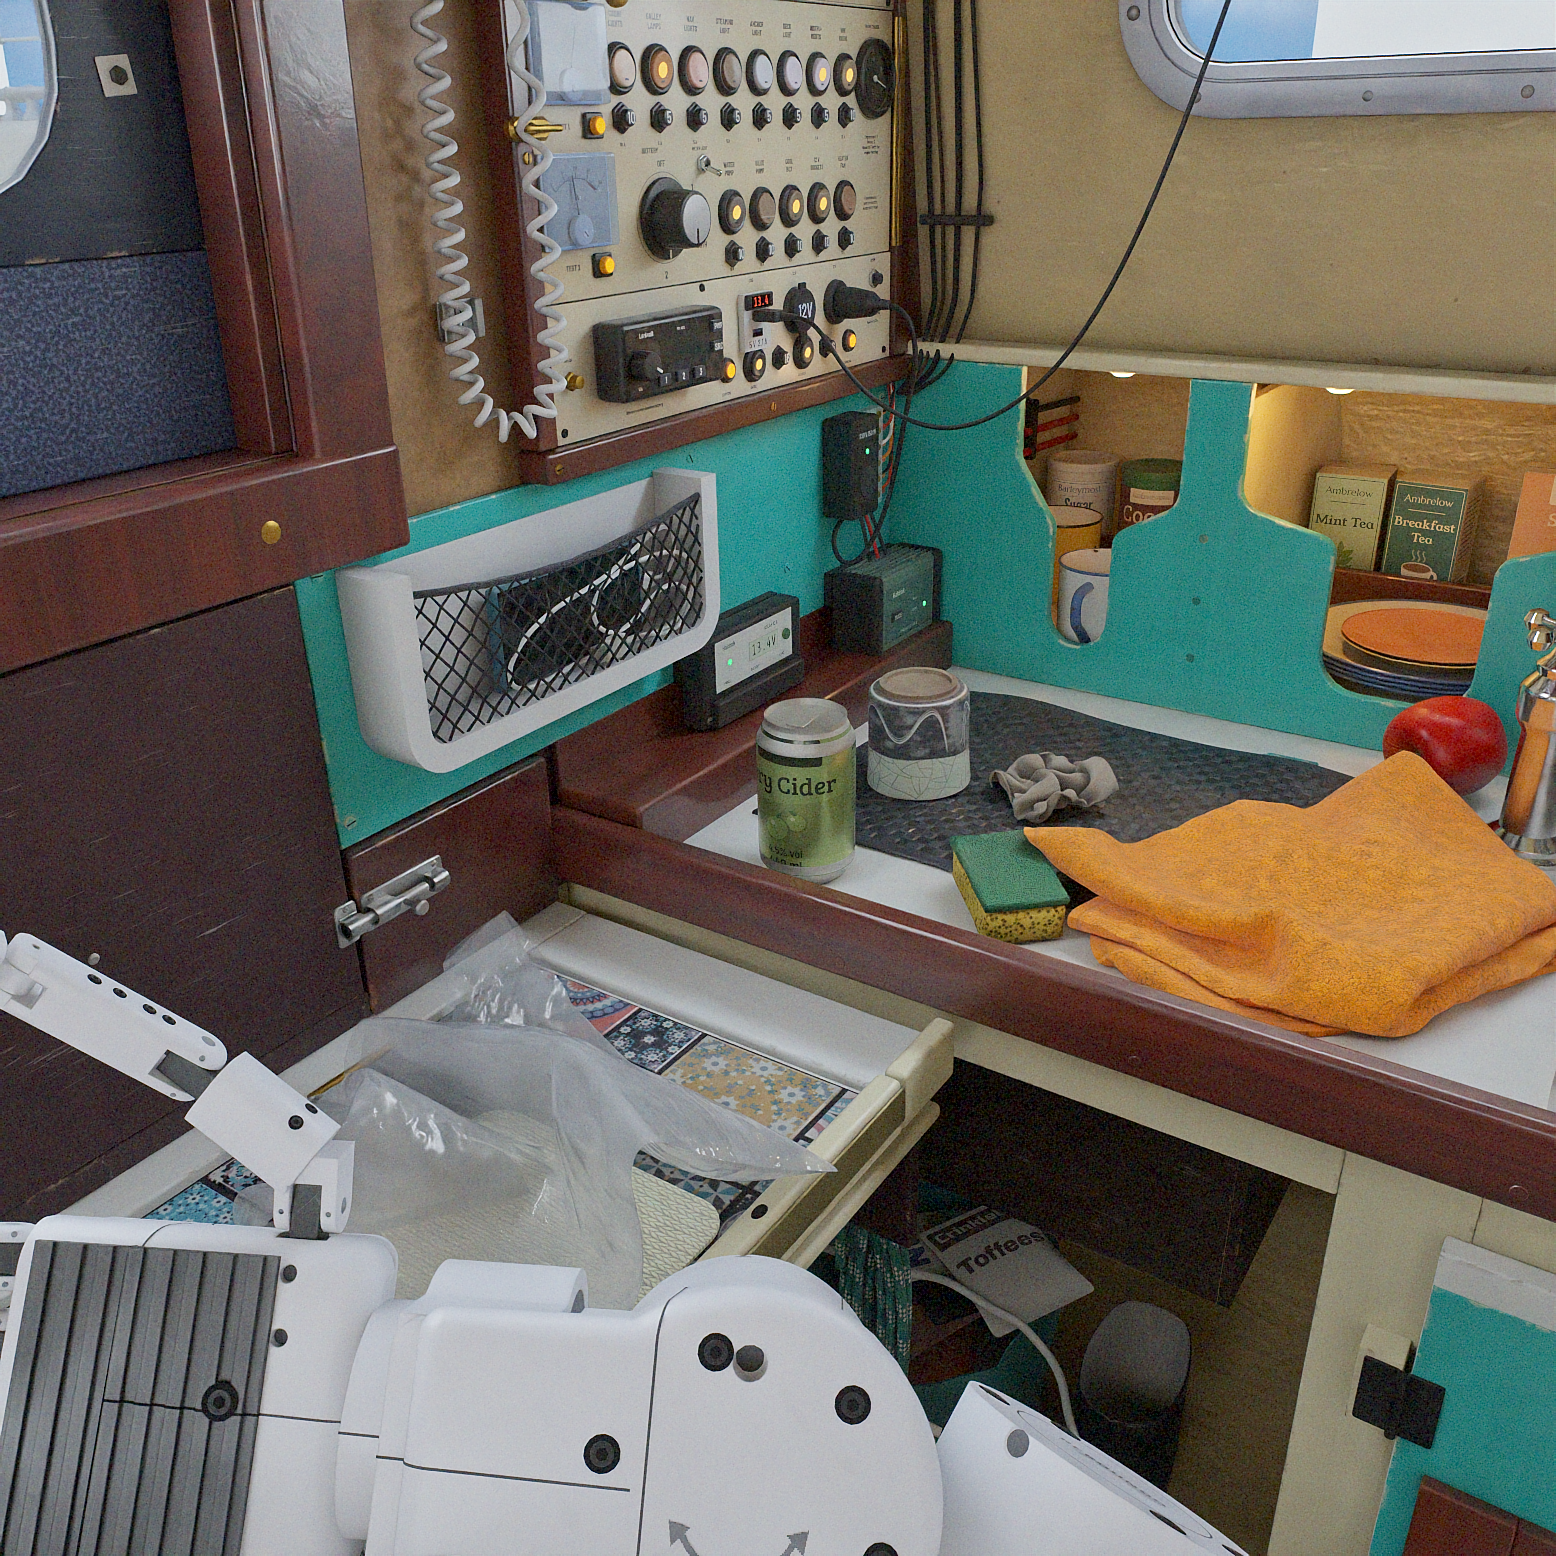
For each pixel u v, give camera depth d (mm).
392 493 776
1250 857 900
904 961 831
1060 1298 1170
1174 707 1198
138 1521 312
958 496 1241
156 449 715
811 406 1102
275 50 662
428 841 870
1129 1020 755
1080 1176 970
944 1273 1210
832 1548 276
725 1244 665
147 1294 322
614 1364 282
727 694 1072
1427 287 995
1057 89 1066
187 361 718
